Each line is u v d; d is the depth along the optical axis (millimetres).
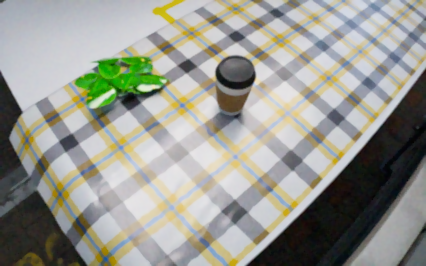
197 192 556
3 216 1379
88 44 720
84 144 592
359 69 710
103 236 511
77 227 533
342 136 619
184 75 679
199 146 599
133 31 743
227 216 537
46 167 574
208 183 565
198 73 683
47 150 582
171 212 537
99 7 787
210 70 688
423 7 873
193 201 548
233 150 598
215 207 544
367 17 811
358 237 952
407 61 737
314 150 602
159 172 572
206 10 784
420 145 1242
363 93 675
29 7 794
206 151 595
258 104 649
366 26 791
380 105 661
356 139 617
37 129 602
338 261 907
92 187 547
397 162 1406
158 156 586
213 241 515
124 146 594
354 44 752
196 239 516
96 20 762
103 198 540
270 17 780
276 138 613
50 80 667
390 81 698
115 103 640
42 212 1407
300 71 697
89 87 639
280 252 1363
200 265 494
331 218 1443
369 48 749
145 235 513
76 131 605
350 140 615
